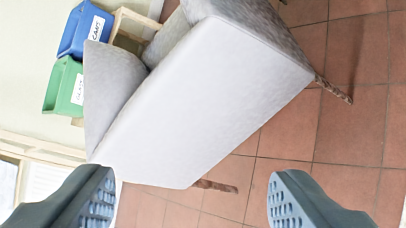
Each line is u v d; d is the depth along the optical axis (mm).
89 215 75
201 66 895
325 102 1338
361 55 1248
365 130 1170
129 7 2483
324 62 1384
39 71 2080
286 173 98
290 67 975
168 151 1145
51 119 2135
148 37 2570
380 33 1193
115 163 1142
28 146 2034
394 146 1061
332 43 1371
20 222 58
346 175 1187
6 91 1939
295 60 972
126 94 1281
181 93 955
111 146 1075
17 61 1981
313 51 1442
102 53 1453
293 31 1557
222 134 1145
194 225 1749
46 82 2112
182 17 1358
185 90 949
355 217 65
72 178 86
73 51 1913
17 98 1988
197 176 1328
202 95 975
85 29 1904
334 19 1386
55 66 2084
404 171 1005
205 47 854
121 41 2449
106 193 90
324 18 1430
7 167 1695
